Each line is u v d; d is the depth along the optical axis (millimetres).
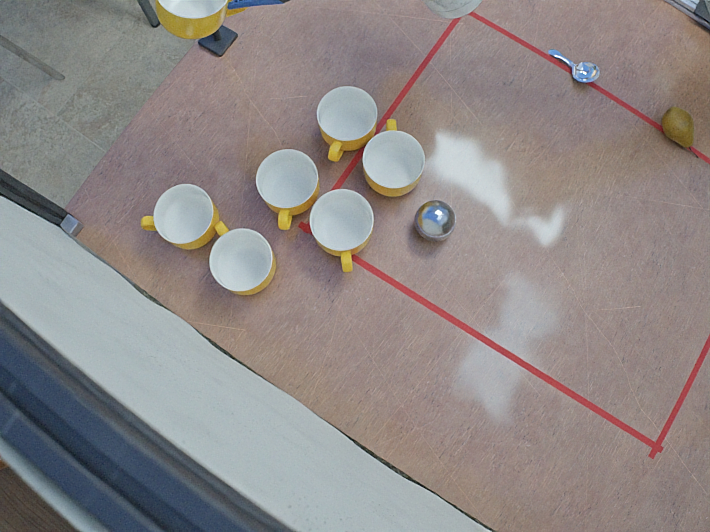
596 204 1072
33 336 207
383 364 1012
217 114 1120
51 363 192
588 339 1017
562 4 1172
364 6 1172
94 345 411
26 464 184
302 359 1015
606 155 1094
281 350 1019
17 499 936
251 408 616
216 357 875
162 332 752
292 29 1161
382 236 1063
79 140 2017
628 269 1044
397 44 1151
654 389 994
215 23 812
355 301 1037
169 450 197
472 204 1074
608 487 958
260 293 1042
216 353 938
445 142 1102
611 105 1118
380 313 1032
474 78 1132
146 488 176
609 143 1100
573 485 960
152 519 177
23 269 489
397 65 1140
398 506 635
